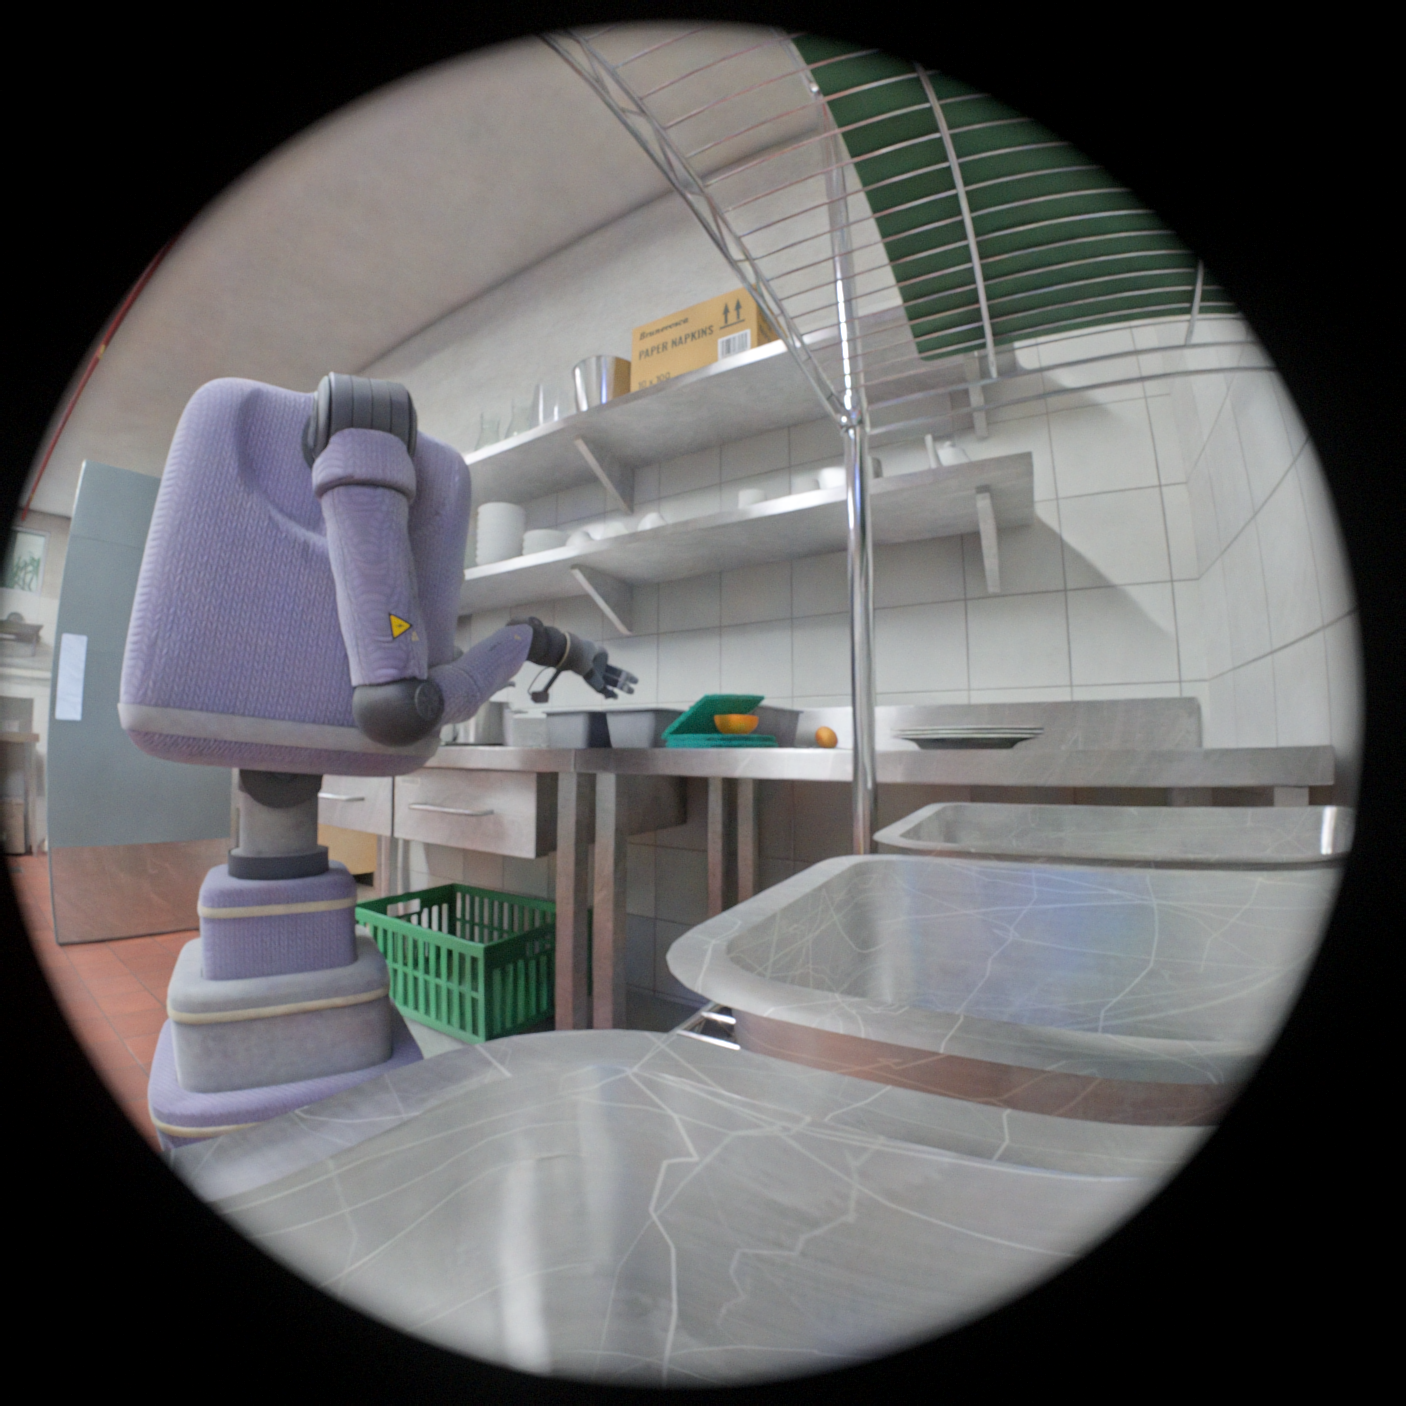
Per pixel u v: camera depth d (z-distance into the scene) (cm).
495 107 143.5
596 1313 7.2
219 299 209.5
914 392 133.7
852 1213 6.3
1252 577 76.1
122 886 221.8
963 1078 9.6
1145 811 42.4
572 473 179.1
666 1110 7.8
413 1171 6.4
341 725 64.0
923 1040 8.8
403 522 62.1
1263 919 17.3
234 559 58.0
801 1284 6.4
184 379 260.5
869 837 57.8
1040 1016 20.5
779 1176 6.9
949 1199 5.9
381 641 59.8
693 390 136.0
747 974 11.8
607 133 155.6
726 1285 6.8
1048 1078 8.8
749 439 157.6
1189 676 104.1
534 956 137.9
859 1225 6.3
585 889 101.6
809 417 146.7
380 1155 6.2
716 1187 7.2
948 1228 5.8
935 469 103.6
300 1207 5.2
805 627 145.9
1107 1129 6.0
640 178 172.8
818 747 140.0
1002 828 47.6
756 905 17.1
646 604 171.4
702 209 171.4
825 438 146.4
